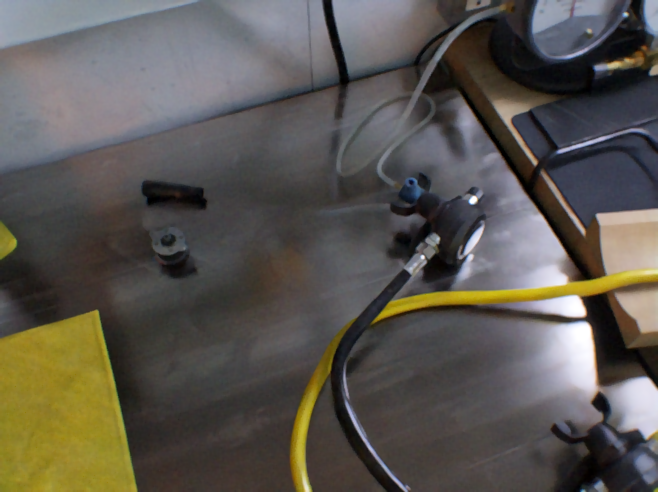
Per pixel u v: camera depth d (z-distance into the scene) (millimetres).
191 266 676
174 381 605
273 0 711
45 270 676
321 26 765
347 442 571
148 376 609
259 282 664
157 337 631
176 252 656
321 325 635
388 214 709
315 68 818
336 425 580
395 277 615
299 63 802
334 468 559
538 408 585
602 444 510
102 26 662
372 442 571
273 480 554
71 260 683
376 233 695
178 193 710
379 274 667
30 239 699
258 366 613
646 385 595
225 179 741
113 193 732
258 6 710
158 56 718
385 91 816
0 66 658
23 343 627
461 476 553
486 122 801
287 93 837
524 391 594
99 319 643
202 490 550
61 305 653
